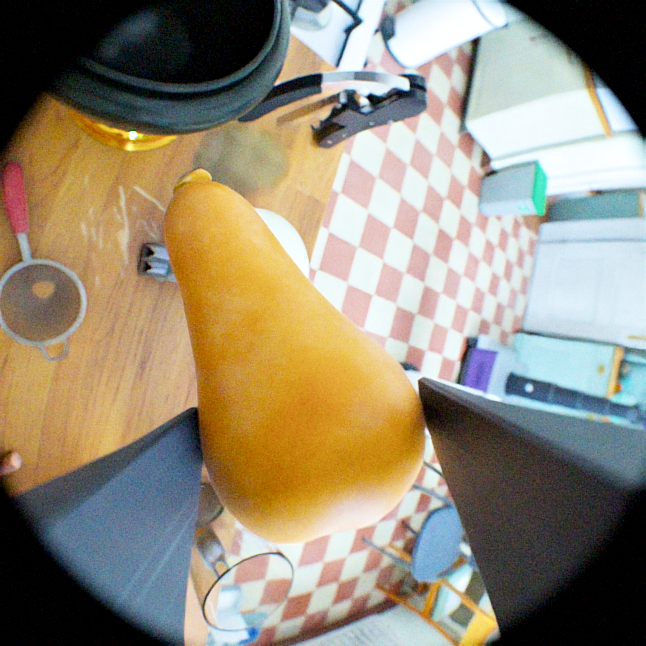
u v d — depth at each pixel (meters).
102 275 0.290
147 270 0.297
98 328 0.293
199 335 0.084
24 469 0.258
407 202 1.839
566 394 1.956
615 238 2.500
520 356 2.825
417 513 2.295
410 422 0.077
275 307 0.080
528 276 2.988
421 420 0.083
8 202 0.220
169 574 0.062
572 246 2.776
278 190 0.390
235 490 0.071
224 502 0.076
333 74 0.275
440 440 0.084
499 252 2.573
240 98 0.198
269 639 1.595
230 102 0.195
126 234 0.299
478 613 1.558
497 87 1.825
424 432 0.084
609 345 2.632
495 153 2.136
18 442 0.255
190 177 0.098
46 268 0.261
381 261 1.765
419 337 2.044
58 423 0.277
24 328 0.255
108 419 0.305
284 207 0.398
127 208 0.296
